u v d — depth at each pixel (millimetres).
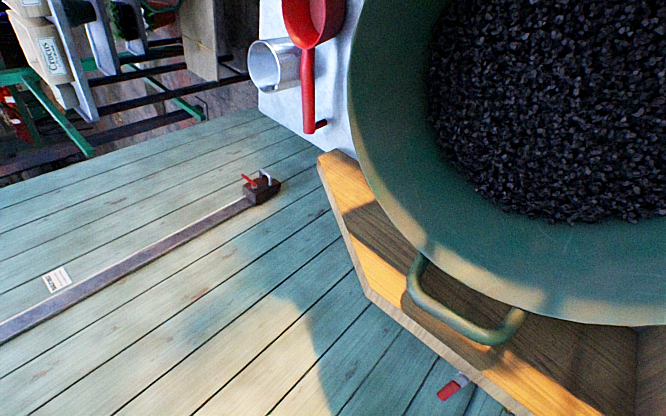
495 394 260
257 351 794
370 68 271
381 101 296
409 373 812
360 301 952
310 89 409
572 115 252
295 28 392
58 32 1054
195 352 767
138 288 865
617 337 307
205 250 997
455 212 322
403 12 252
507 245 297
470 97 317
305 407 717
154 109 3096
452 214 320
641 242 238
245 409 695
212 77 1627
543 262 273
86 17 1357
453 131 333
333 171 439
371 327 894
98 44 1518
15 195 1029
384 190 304
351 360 816
